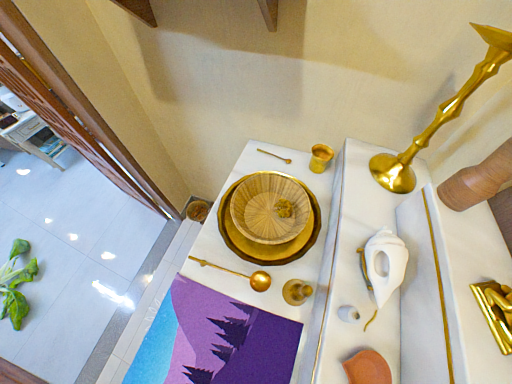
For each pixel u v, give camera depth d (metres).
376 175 0.414
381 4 0.257
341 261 0.312
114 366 0.763
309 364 0.257
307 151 0.618
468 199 0.223
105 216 1.258
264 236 0.440
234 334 0.325
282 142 0.621
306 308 0.357
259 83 0.465
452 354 0.159
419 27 0.262
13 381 0.625
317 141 0.568
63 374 0.718
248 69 0.440
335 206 0.438
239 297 0.369
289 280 0.388
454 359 0.155
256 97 0.505
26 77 0.378
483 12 0.214
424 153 0.459
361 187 0.406
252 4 0.316
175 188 1.080
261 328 0.332
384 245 0.245
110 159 0.703
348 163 0.447
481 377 0.135
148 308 0.936
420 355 0.195
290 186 0.478
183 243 1.174
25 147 1.262
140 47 0.459
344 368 0.206
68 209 1.277
